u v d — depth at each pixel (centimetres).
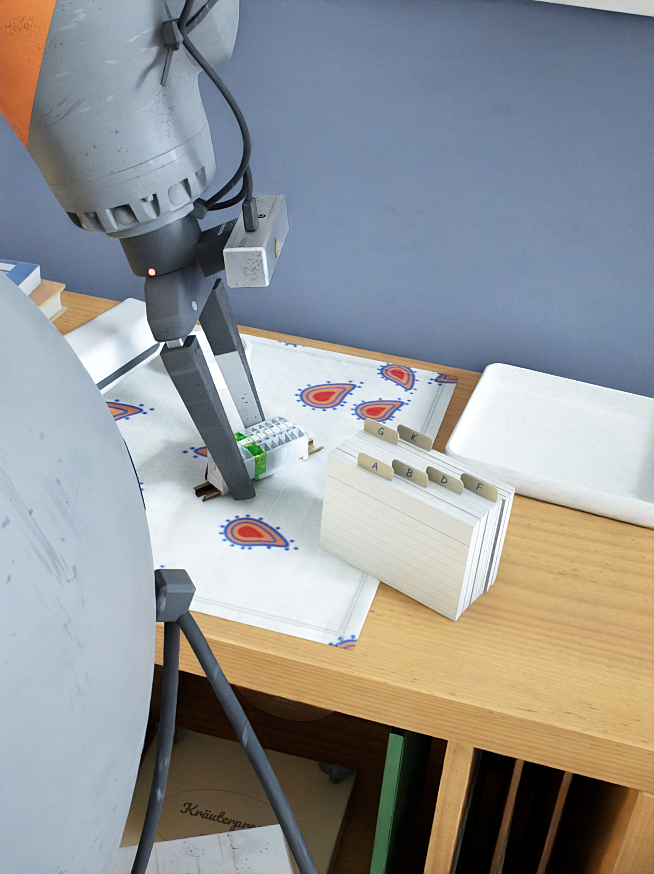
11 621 20.1
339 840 100.7
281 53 87.7
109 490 22.9
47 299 95.7
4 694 20.3
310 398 89.8
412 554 69.5
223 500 78.1
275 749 110.5
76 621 21.5
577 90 83.0
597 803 86.5
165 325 69.3
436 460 70.8
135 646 24.0
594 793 90.6
